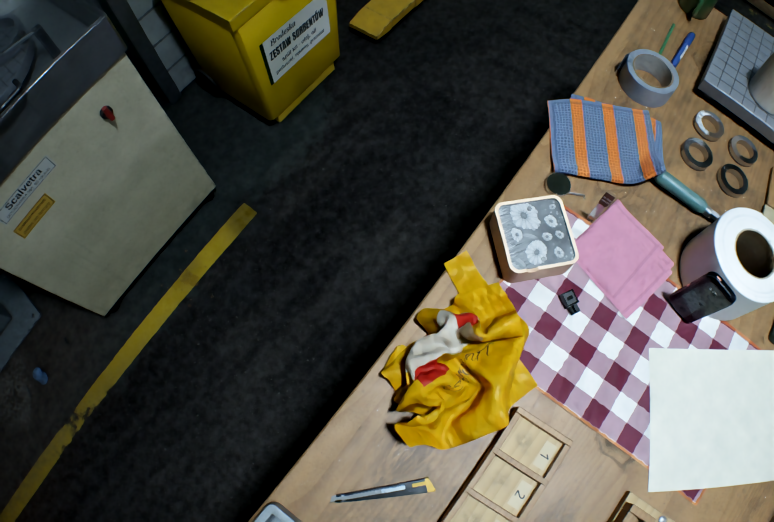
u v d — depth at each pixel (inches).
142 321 62.58
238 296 63.46
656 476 23.78
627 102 32.30
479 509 23.44
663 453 24.16
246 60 56.05
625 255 28.09
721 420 24.53
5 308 63.18
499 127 71.19
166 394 59.19
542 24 78.64
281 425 57.74
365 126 71.78
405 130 71.34
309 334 61.53
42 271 46.10
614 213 29.00
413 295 62.89
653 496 23.50
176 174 57.42
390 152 70.11
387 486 24.17
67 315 63.09
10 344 61.23
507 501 23.52
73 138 40.66
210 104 74.41
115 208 51.33
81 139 41.60
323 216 66.98
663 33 34.81
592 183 30.09
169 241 66.46
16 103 32.69
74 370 60.34
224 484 55.30
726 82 30.69
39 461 55.89
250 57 55.99
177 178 58.04
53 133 38.25
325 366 60.12
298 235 66.14
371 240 65.59
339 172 69.23
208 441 57.13
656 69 32.48
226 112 73.69
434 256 64.58
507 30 78.12
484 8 80.08
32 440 56.88
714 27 35.29
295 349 60.92
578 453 24.62
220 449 56.79
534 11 79.80
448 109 72.48
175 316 62.73
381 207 67.18
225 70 63.10
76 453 56.42
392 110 72.65
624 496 23.43
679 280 27.71
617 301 27.16
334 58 72.79
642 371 25.84
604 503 23.58
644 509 22.78
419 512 23.92
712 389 25.20
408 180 68.48
